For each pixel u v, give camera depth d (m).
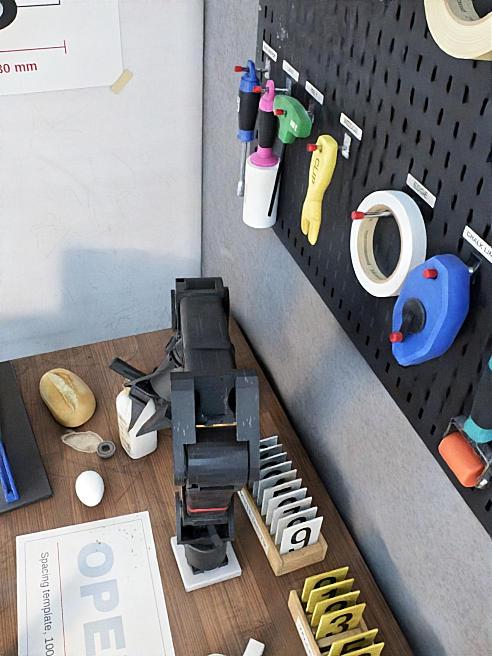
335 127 0.780
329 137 0.746
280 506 0.950
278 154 0.960
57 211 1.361
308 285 0.991
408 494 0.822
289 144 0.916
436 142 0.603
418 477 0.790
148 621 0.891
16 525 0.992
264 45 0.929
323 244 0.876
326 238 0.863
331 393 0.989
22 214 1.339
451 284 0.564
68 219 1.382
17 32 1.113
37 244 1.396
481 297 0.586
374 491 0.914
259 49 0.950
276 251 1.090
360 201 0.790
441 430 0.692
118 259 1.492
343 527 1.010
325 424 1.036
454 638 0.784
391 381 0.773
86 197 1.362
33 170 1.285
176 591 0.924
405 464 0.814
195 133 1.349
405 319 0.609
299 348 1.078
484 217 0.561
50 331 1.563
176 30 1.201
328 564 0.963
